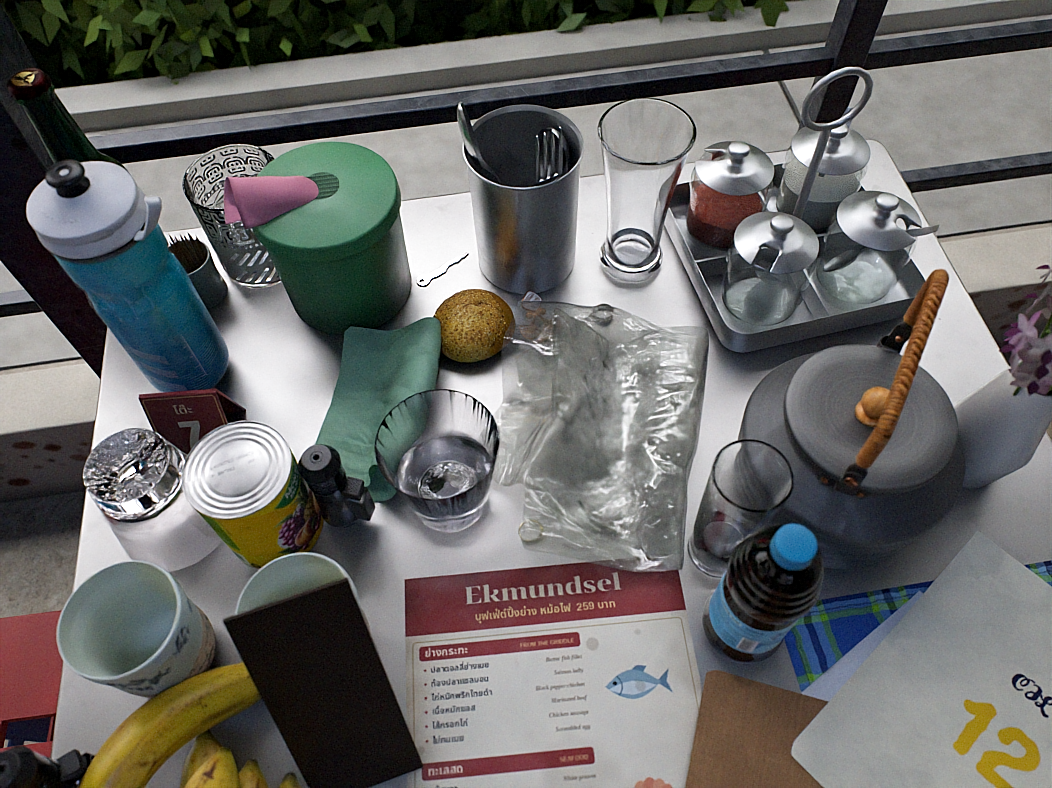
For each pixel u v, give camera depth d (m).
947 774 0.556
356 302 0.724
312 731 0.527
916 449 0.563
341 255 0.665
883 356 0.602
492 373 0.740
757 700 0.587
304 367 0.748
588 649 0.610
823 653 0.605
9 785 0.479
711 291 0.780
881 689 0.587
